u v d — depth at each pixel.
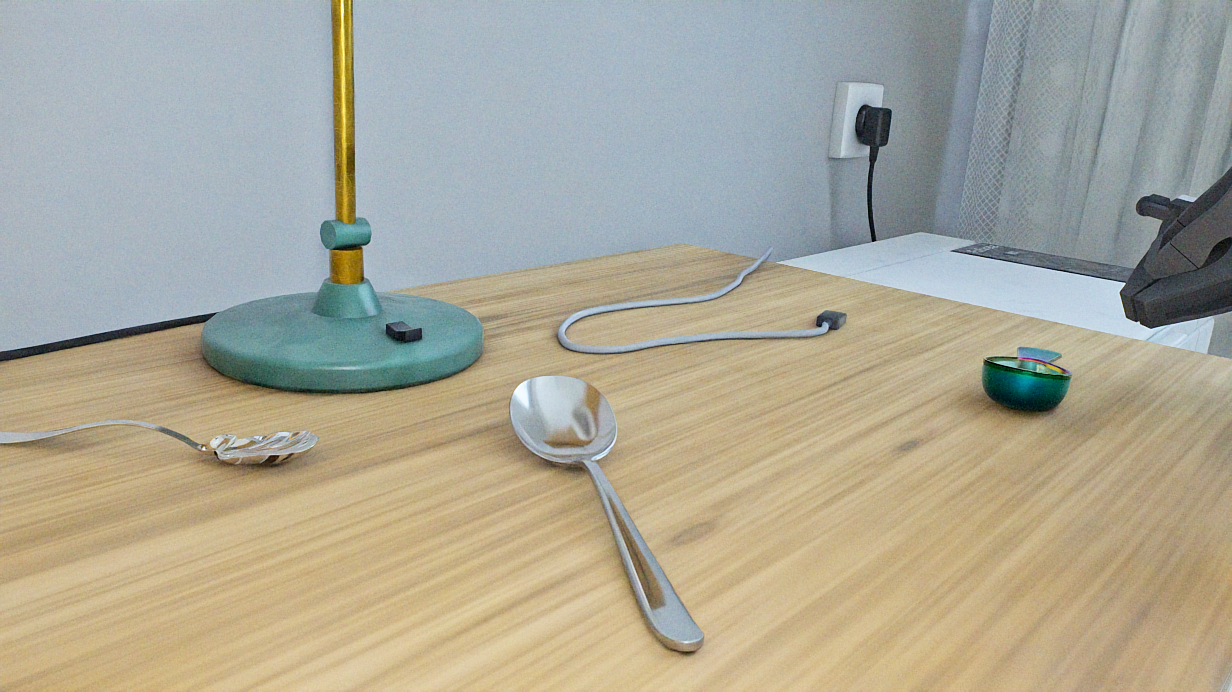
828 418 0.492
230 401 0.463
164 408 0.449
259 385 0.484
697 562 0.343
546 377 0.454
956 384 0.559
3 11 0.490
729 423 0.476
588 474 0.383
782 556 0.351
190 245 0.591
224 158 0.594
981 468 0.441
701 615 0.310
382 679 0.269
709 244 1.002
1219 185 0.425
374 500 0.373
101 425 0.398
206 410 0.450
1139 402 0.548
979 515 0.394
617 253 0.895
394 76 0.671
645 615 0.305
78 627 0.284
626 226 0.895
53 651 0.272
